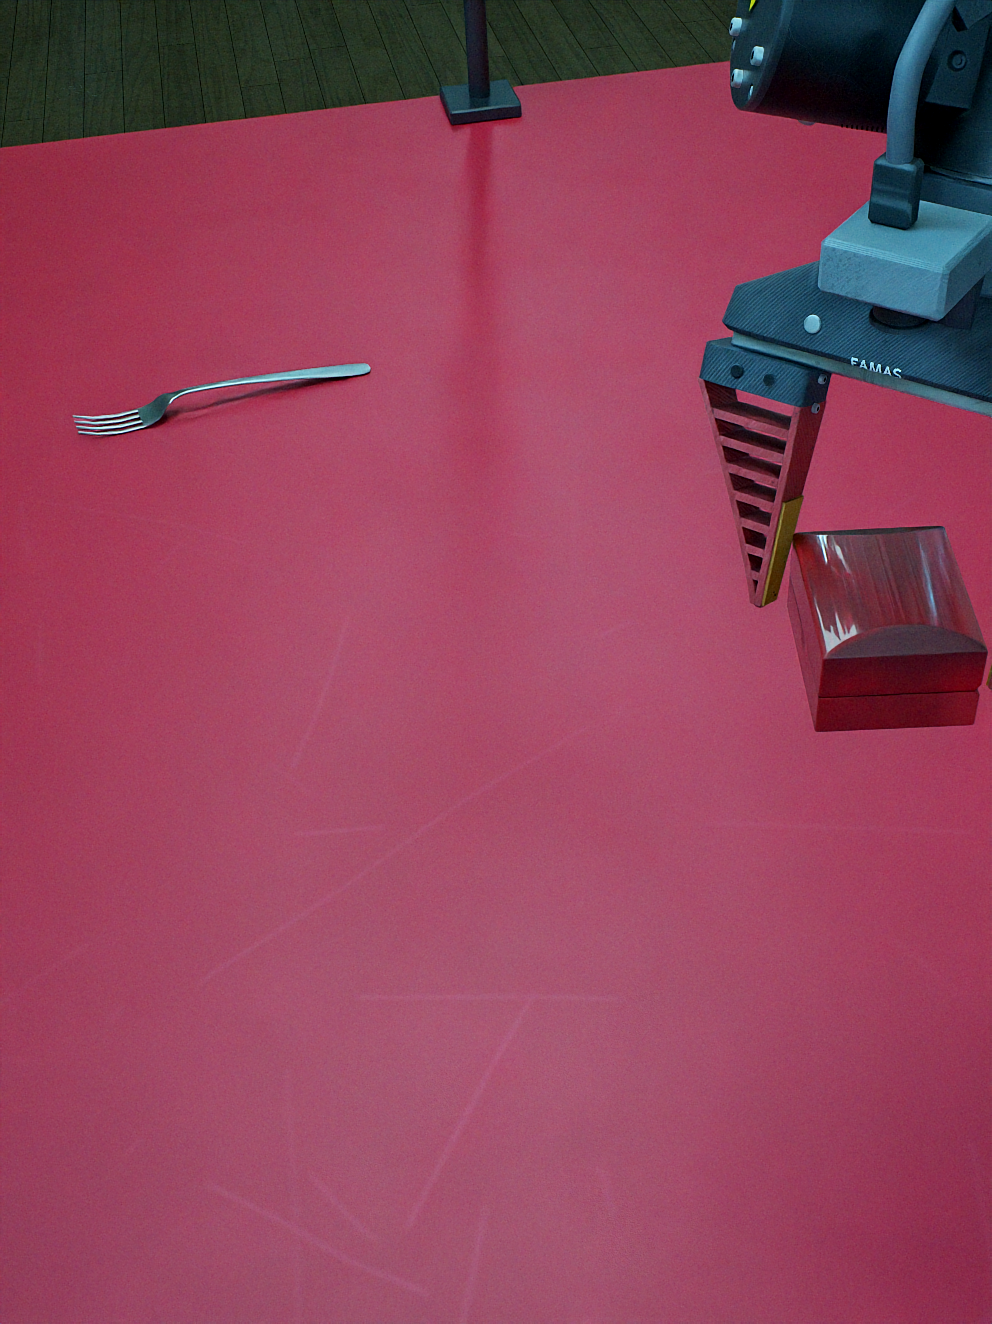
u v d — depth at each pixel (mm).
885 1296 579
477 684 842
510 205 1272
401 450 1014
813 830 752
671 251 1199
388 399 1061
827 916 712
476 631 875
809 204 1246
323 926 723
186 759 810
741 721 810
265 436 1034
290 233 1254
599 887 732
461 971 700
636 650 856
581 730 811
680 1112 641
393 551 933
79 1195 627
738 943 704
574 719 818
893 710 536
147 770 805
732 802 768
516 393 1058
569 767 792
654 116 1390
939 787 768
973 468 967
